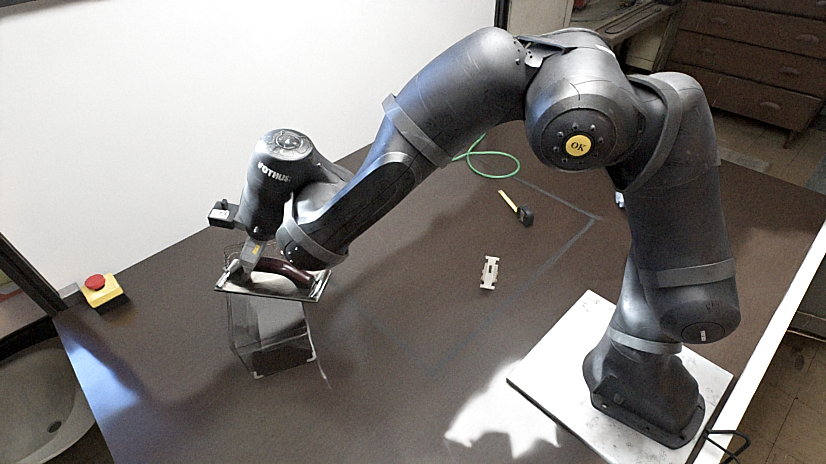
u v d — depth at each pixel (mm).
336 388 899
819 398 1580
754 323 977
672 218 537
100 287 1045
